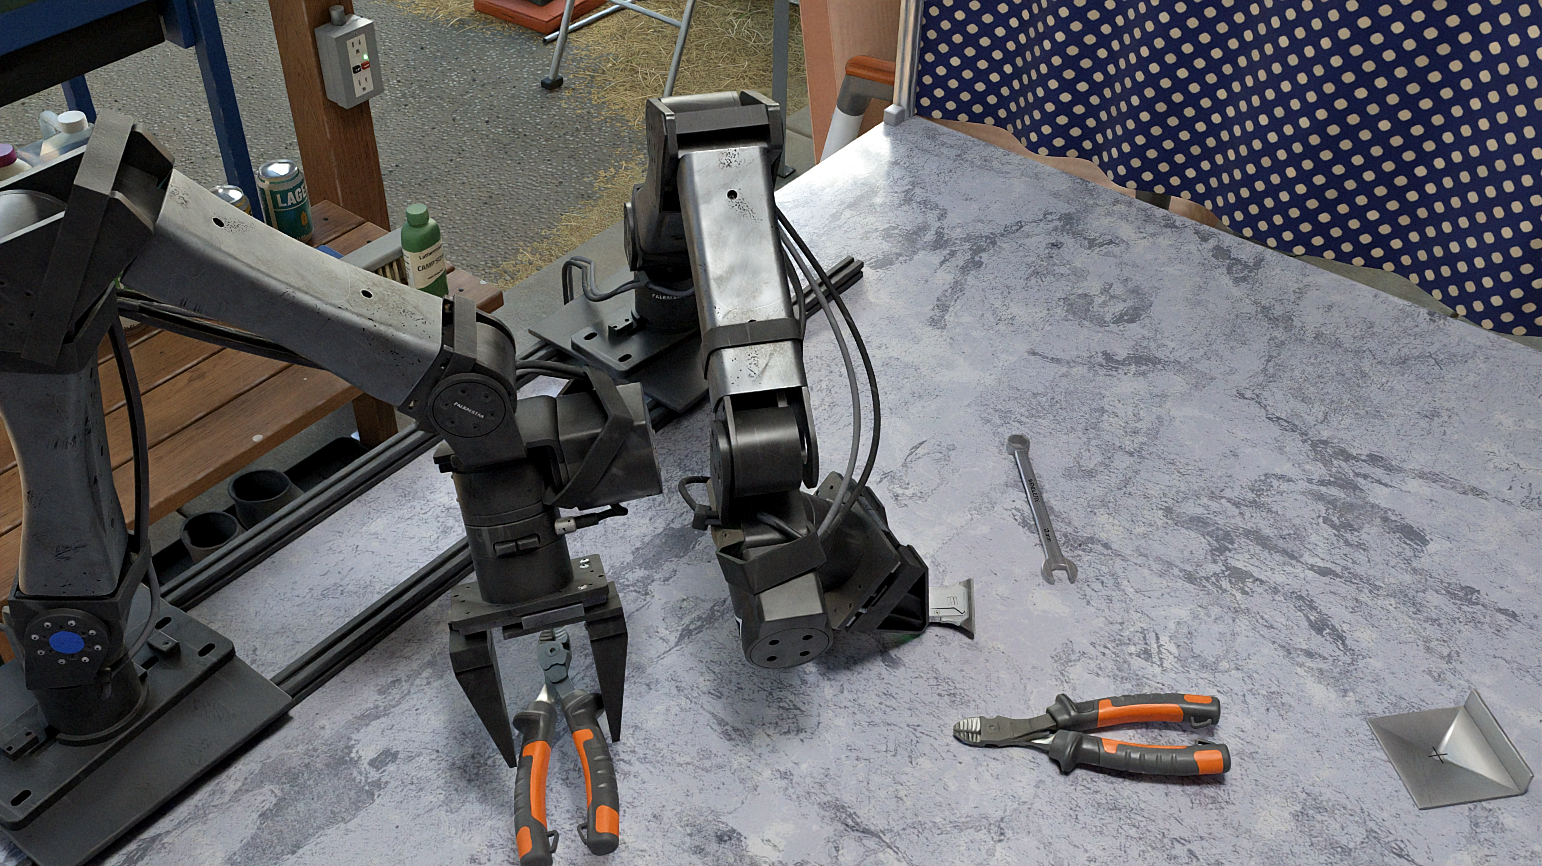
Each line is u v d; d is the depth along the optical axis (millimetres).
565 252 3113
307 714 1107
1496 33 1389
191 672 1089
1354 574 1234
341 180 2413
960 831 1038
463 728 1100
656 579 1219
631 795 1055
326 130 2351
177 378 2032
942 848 1027
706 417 1375
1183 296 1537
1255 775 1079
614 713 1001
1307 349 1472
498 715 986
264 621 1176
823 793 1060
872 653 1159
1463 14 1398
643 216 1260
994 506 1288
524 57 3746
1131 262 1582
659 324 1408
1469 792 1067
